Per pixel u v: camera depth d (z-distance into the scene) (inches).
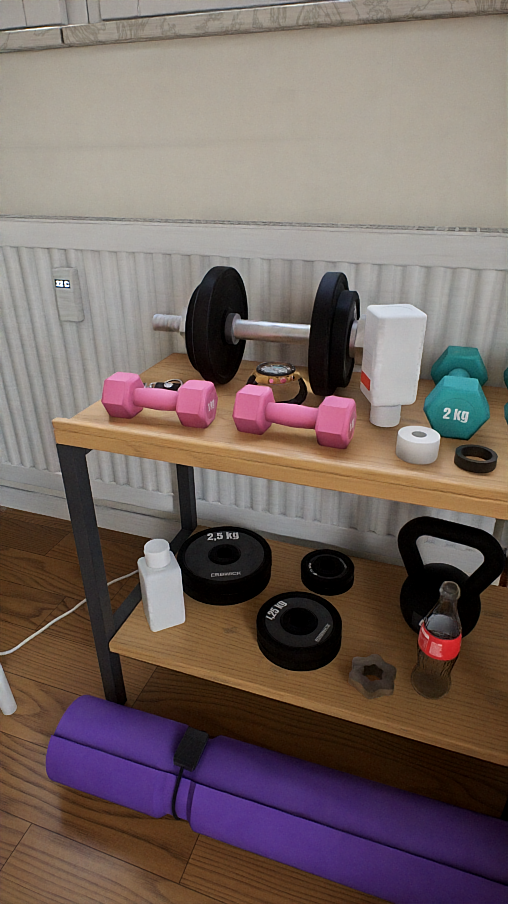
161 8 33.32
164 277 35.62
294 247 32.02
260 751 28.45
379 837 24.76
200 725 34.24
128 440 25.11
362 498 37.96
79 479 27.34
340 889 26.46
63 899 26.15
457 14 27.53
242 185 35.24
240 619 33.89
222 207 36.26
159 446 24.66
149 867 27.33
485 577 29.78
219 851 27.96
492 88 28.96
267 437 25.35
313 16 29.15
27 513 55.03
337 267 31.76
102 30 32.82
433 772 31.52
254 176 34.77
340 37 30.14
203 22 30.93
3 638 40.57
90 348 40.03
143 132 35.80
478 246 28.91
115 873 27.10
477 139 30.14
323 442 24.31
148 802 27.40
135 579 46.26
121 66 34.47
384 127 31.32
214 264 34.08
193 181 36.14
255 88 32.58
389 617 33.97
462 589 30.64
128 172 37.29
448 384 24.39
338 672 30.34
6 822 29.22
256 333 29.50
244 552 37.09
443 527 29.86
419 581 31.47
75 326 39.71
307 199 34.34
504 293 29.56
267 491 40.56
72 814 29.58
